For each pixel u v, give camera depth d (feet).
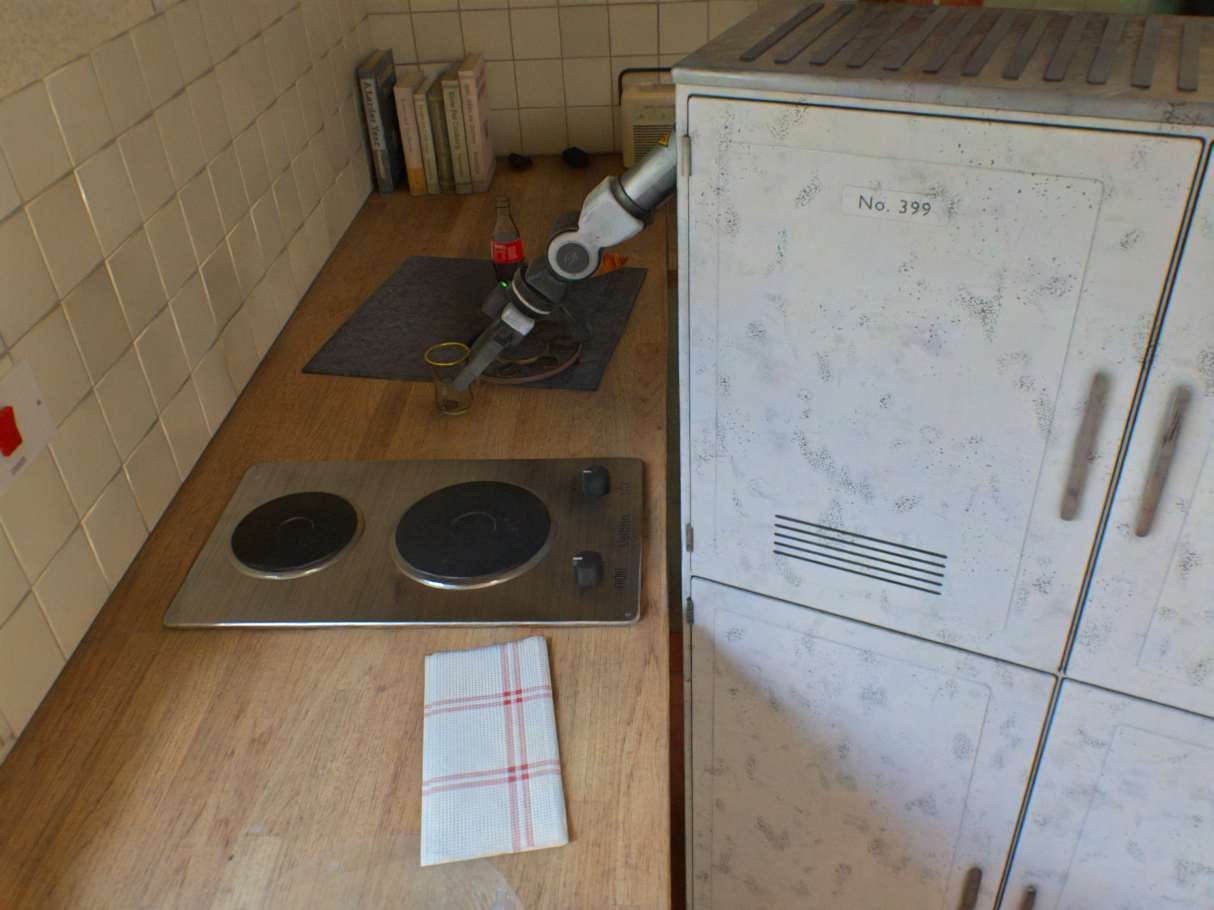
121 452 3.868
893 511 3.055
